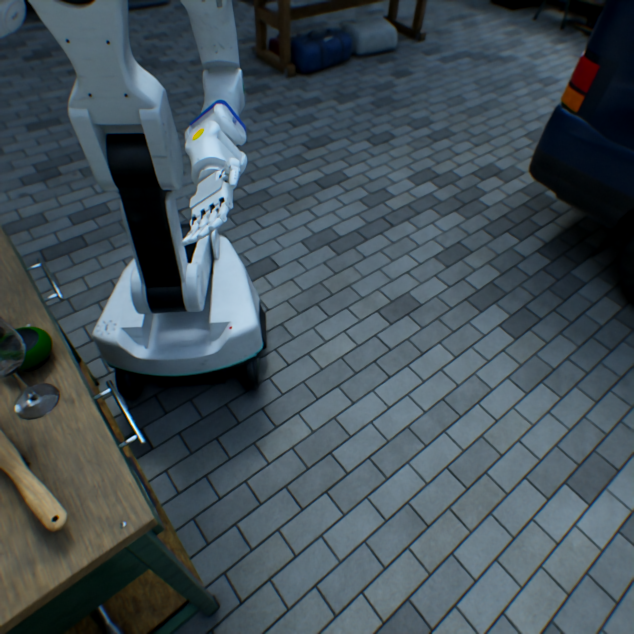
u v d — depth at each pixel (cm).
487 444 168.9
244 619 130.2
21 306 92.0
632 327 210.5
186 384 170.8
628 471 165.1
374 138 310.3
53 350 85.5
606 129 187.6
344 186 271.5
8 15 104.3
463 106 349.3
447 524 149.8
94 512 67.5
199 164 77.1
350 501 153.0
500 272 230.9
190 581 98.0
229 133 84.5
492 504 154.8
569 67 409.6
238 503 150.6
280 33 351.3
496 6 515.3
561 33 466.5
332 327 201.1
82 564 63.1
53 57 366.6
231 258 172.0
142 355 148.3
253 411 172.7
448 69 394.2
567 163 206.0
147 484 136.5
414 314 208.6
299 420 171.4
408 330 202.3
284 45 354.2
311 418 172.1
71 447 73.6
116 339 145.2
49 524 62.4
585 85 186.7
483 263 233.6
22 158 273.2
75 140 289.5
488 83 379.3
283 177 274.4
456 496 155.9
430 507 153.1
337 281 219.7
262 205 255.4
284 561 140.2
